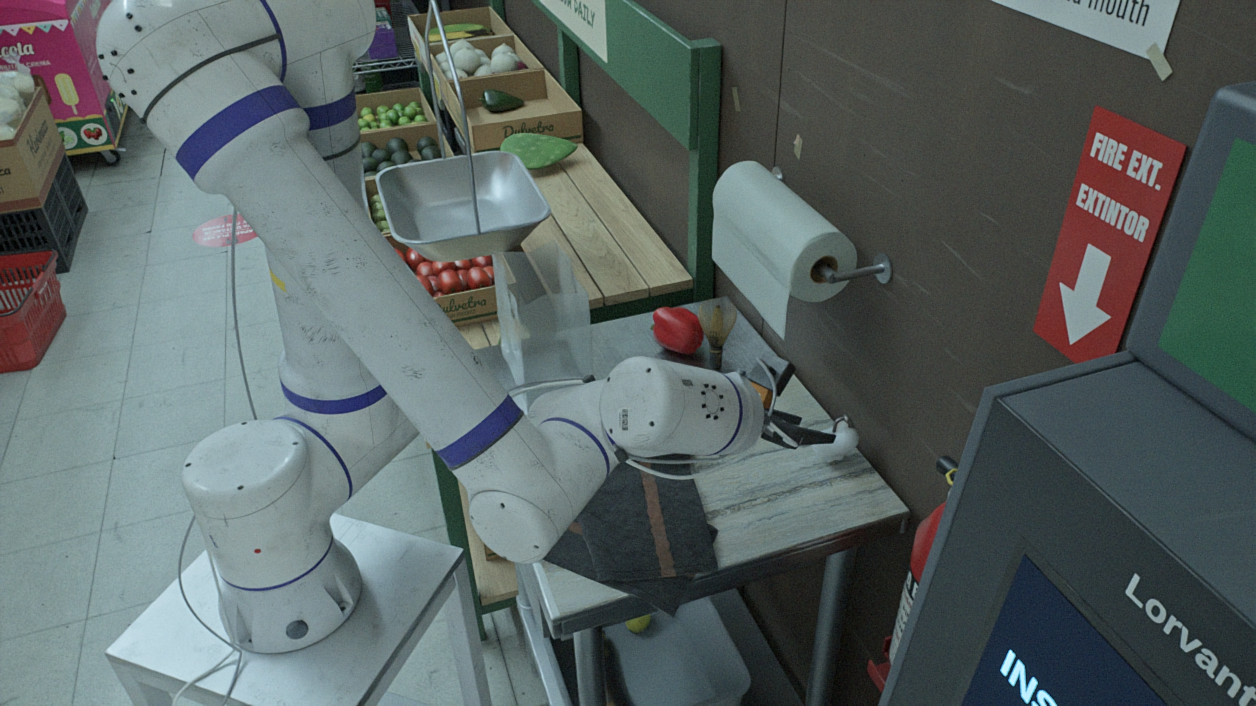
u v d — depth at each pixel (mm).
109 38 833
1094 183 830
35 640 2139
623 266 1797
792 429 1115
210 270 3561
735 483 1297
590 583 1154
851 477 1303
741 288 1347
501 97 2477
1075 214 859
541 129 2262
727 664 1631
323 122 1018
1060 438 506
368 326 905
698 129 1585
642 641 1812
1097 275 849
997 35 912
